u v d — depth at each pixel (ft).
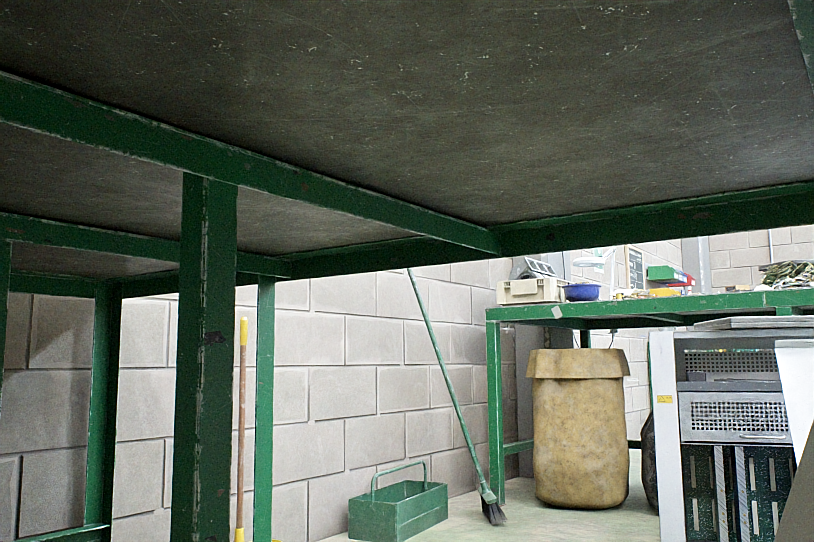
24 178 2.718
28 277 5.430
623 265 18.561
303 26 1.521
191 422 2.127
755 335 6.099
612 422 9.431
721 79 1.832
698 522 6.486
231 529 7.001
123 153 1.950
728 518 6.408
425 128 2.189
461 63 1.717
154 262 4.948
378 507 7.951
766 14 1.490
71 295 5.705
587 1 1.428
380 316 9.384
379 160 2.528
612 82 1.844
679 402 6.233
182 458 2.134
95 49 1.621
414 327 10.036
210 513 2.107
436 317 10.549
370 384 9.071
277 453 7.609
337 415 8.475
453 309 10.988
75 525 5.683
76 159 2.476
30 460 5.434
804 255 22.969
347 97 1.928
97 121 1.892
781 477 6.308
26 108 1.734
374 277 9.333
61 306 5.742
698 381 6.271
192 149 2.150
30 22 1.491
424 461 9.263
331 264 4.567
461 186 2.913
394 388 9.496
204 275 2.166
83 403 5.829
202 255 2.183
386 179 2.789
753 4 1.448
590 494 9.304
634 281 18.984
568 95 1.931
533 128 2.200
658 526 8.529
